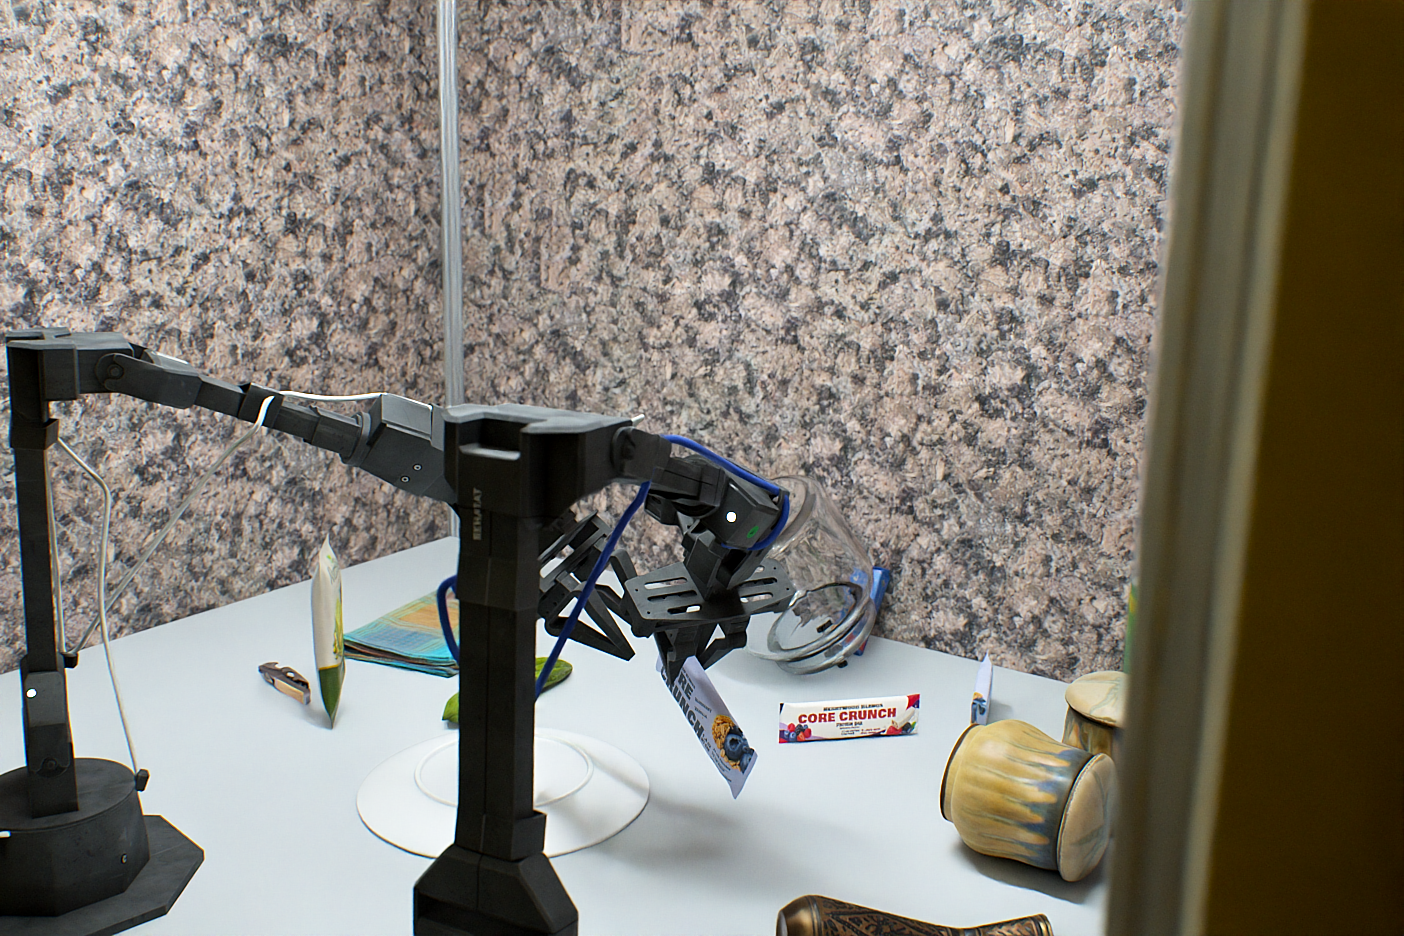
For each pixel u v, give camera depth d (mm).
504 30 1902
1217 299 327
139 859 1138
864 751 1409
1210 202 328
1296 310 340
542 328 1958
